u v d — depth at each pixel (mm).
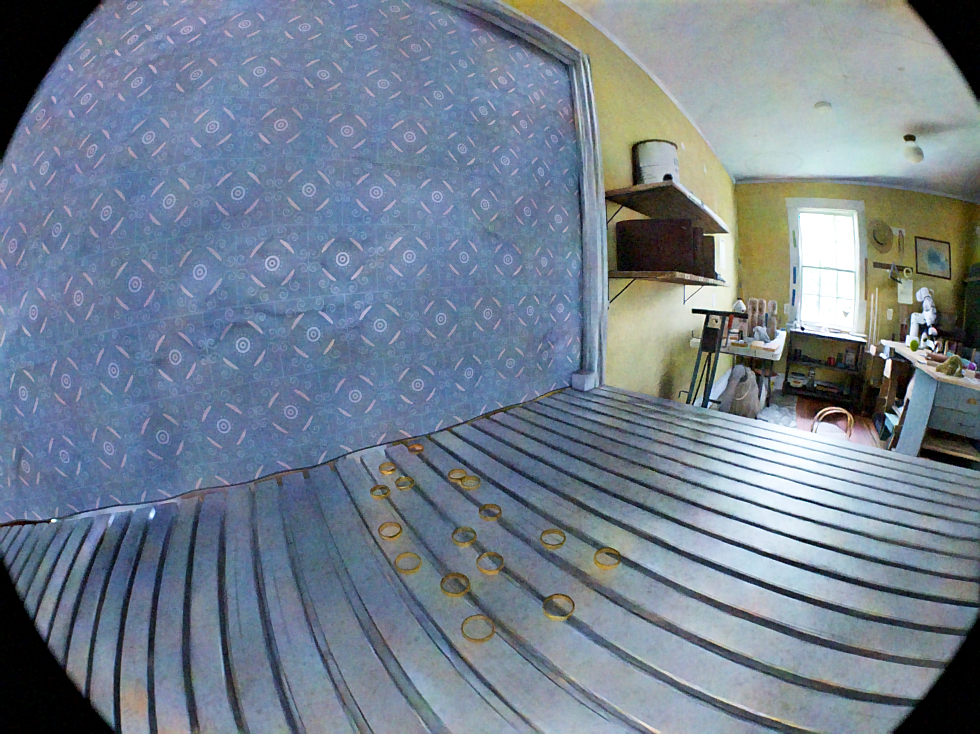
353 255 378
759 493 270
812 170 1915
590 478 353
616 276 1127
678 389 1938
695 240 1076
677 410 534
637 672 121
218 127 213
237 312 290
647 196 1039
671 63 1185
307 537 241
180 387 251
